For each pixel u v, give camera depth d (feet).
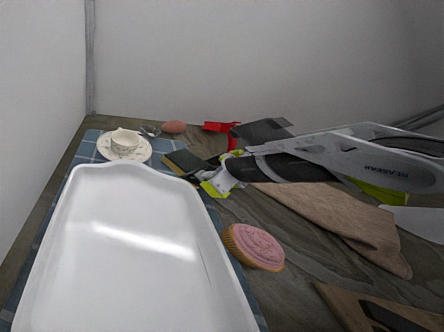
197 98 1.576
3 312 0.614
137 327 0.566
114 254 0.750
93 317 0.586
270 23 1.062
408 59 1.029
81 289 0.649
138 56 1.420
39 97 0.791
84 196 1.010
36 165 0.908
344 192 1.045
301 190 1.064
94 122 1.875
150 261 0.726
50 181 1.151
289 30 1.064
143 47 1.357
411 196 1.033
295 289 0.669
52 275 0.685
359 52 1.060
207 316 0.587
